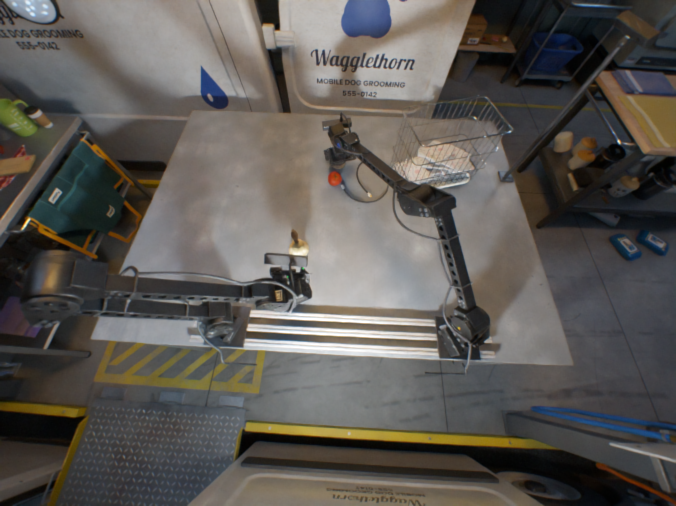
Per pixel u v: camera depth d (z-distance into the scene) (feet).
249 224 3.555
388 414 4.891
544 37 8.951
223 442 4.663
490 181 3.914
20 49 4.380
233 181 3.892
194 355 5.340
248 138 4.304
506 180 3.877
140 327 2.935
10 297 4.707
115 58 4.450
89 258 5.249
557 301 5.876
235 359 5.311
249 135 4.336
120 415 4.834
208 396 5.010
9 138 4.505
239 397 4.998
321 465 4.058
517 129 8.440
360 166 4.035
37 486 4.090
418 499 3.277
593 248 6.489
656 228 6.765
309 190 3.821
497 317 3.003
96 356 5.315
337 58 4.394
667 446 2.633
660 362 5.296
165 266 3.272
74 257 1.301
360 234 3.491
